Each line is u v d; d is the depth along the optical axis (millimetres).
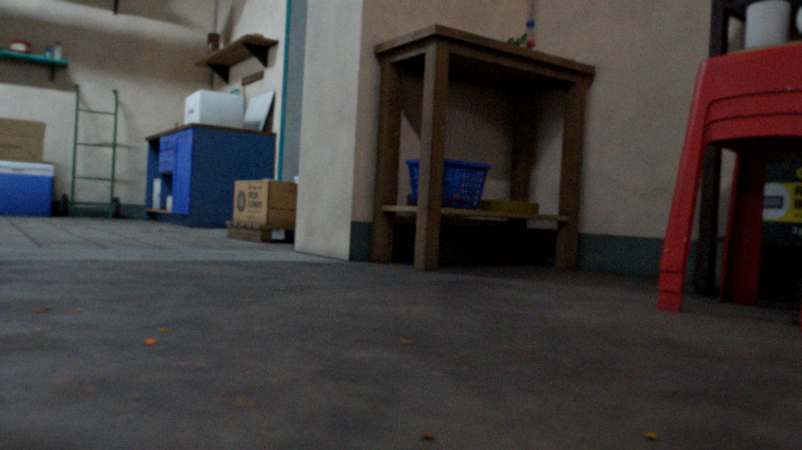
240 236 3289
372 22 2240
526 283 1765
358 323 978
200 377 622
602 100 2358
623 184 2268
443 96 1997
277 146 4867
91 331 808
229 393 574
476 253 2545
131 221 5264
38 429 458
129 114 5850
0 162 4855
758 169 1506
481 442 483
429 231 1986
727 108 1286
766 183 1602
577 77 2337
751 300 1536
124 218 5858
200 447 442
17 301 1003
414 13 2338
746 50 1305
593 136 2387
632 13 2263
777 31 1297
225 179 4674
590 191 2388
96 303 1028
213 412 519
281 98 4826
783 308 1484
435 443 476
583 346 889
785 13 1300
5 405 505
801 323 1131
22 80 5363
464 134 2491
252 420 505
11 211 4911
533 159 2638
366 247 2258
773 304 1560
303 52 4830
